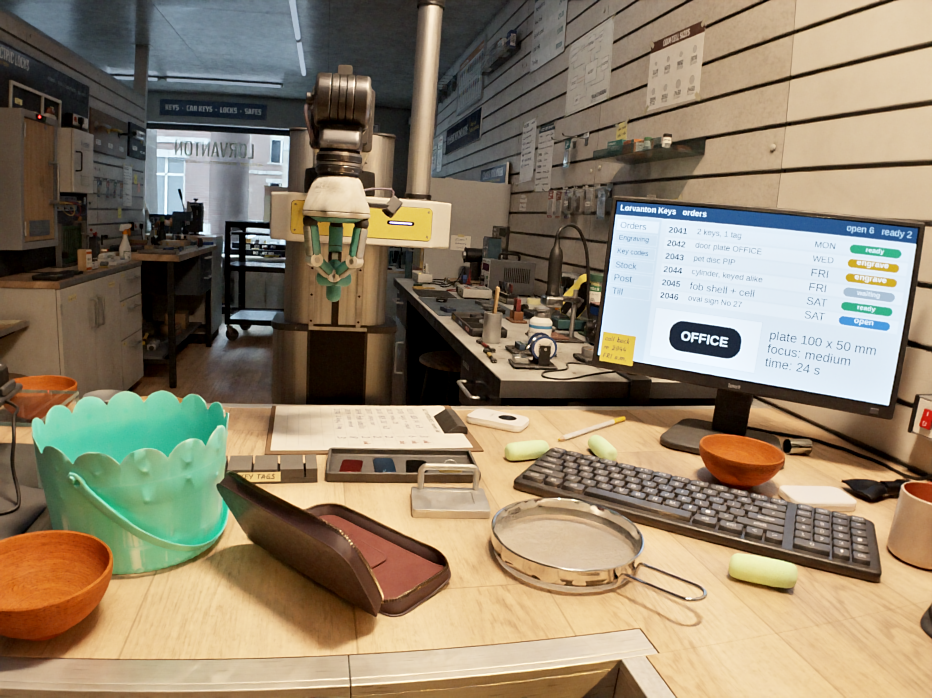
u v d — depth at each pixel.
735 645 0.494
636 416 1.157
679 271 1.019
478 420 1.039
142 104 4.527
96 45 4.463
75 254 3.256
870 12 0.997
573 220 2.399
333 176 0.770
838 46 1.081
